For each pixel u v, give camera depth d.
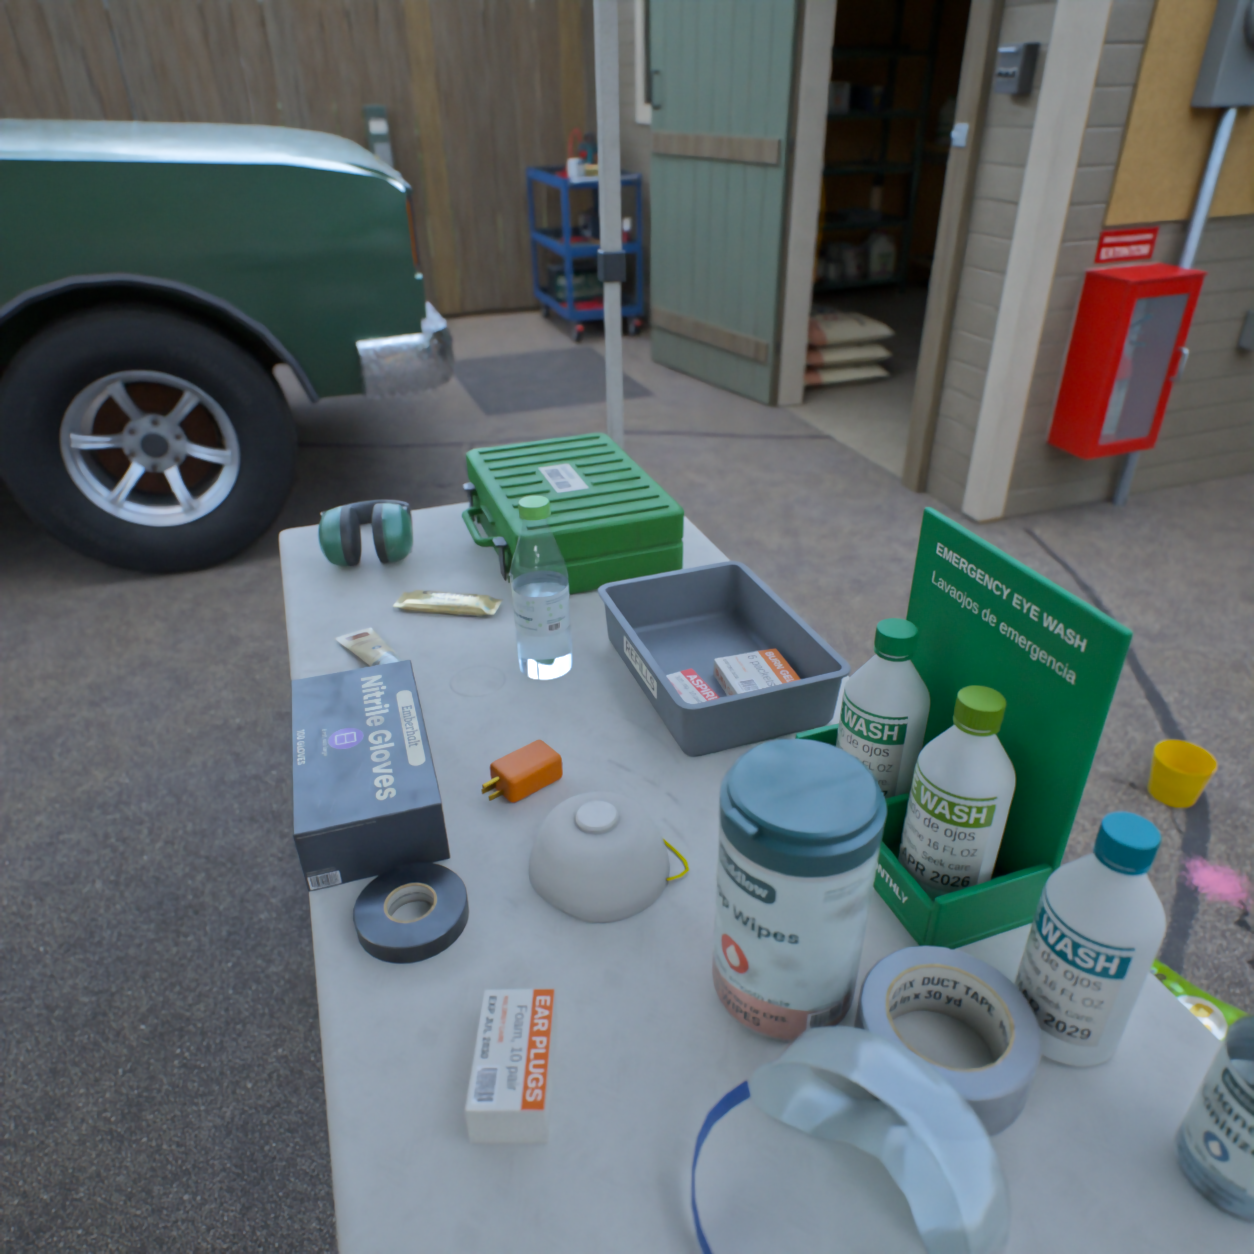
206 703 2.296
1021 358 2.835
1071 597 0.636
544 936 0.730
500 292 5.906
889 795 0.796
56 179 2.294
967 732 0.666
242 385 2.670
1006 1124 0.586
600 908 0.735
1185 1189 0.559
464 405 4.346
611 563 1.201
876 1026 0.602
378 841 0.769
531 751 0.882
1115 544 2.978
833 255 6.244
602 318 5.850
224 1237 1.236
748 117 3.813
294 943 1.654
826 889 0.565
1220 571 2.808
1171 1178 0.564
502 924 0.741
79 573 2.917
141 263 2.436
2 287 2.360
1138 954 0.566
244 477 2.812
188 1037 1.495
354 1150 0.587
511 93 5.382
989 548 0.704
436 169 5.441
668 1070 0.630
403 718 0.872
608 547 1.187
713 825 0.835
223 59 4.853
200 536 2.840
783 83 3.597
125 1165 1.320
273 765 2.084
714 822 0.838
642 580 1.093
